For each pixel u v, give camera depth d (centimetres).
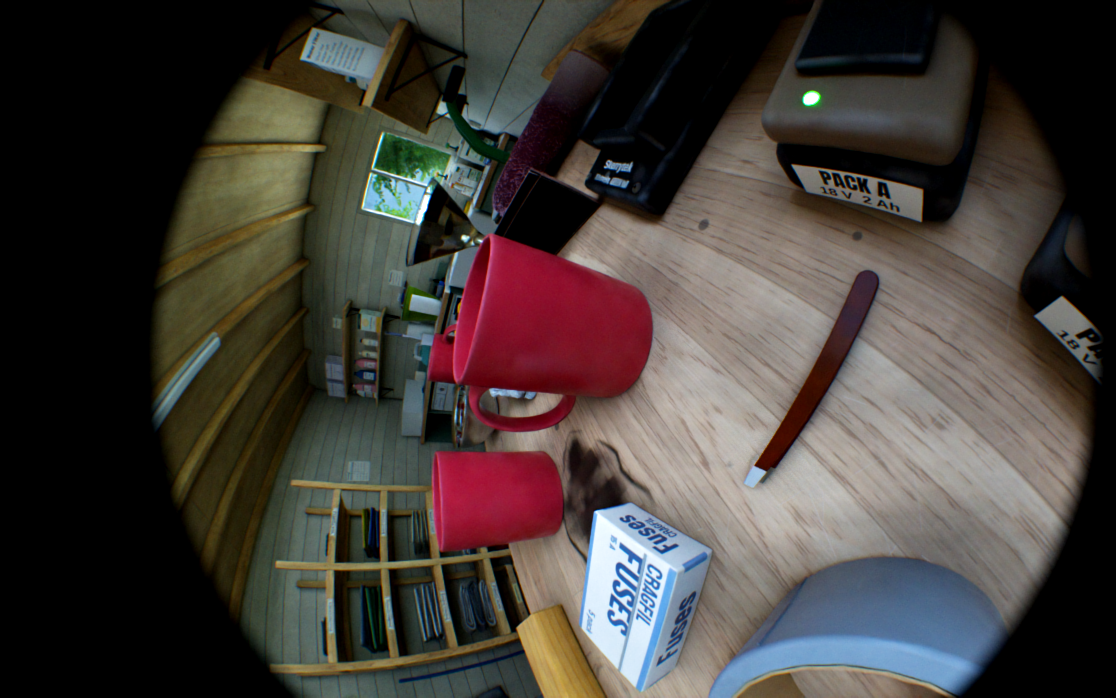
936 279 6.4
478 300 17.1
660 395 15.7
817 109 6.0
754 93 12.7
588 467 19.7
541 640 16.6
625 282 17.9
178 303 39.8
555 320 12.7
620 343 15.2
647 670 9.2
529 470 21.3
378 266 187.8
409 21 27.0
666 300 16.4
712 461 12.5
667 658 10.1
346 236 159.9
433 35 32.8
